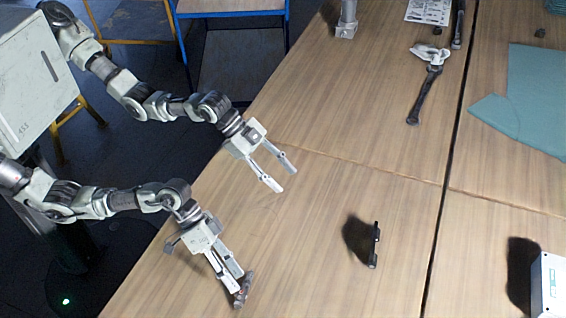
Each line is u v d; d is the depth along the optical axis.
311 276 1.105
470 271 1.107
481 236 1.182
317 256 1.146
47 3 1.139
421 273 1.106
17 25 0.997
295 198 1.288
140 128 2.796
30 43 1.037
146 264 1.139
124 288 1.091
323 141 1.461
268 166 1.383
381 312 1.035
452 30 1.967
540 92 1.623
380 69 1.757
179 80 3.167
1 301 1.965
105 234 1.908
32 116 1.082
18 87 1.025
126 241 1.880
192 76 3.201
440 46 1.873
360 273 1.109
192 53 3.425
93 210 1.026
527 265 1.117
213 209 1.264
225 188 1.321
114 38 3.226
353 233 1.196
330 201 1.277
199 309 1.048
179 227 1.221
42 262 2.105
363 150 1.427
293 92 1.658
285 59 1.822
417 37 1.929
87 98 3.033
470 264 1.122
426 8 2.121
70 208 1.025
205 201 1.286
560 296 0.978
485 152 1.410
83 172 2.528
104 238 1.893
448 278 1.095
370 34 1.955
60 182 1.047
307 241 1.180
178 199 0.965
